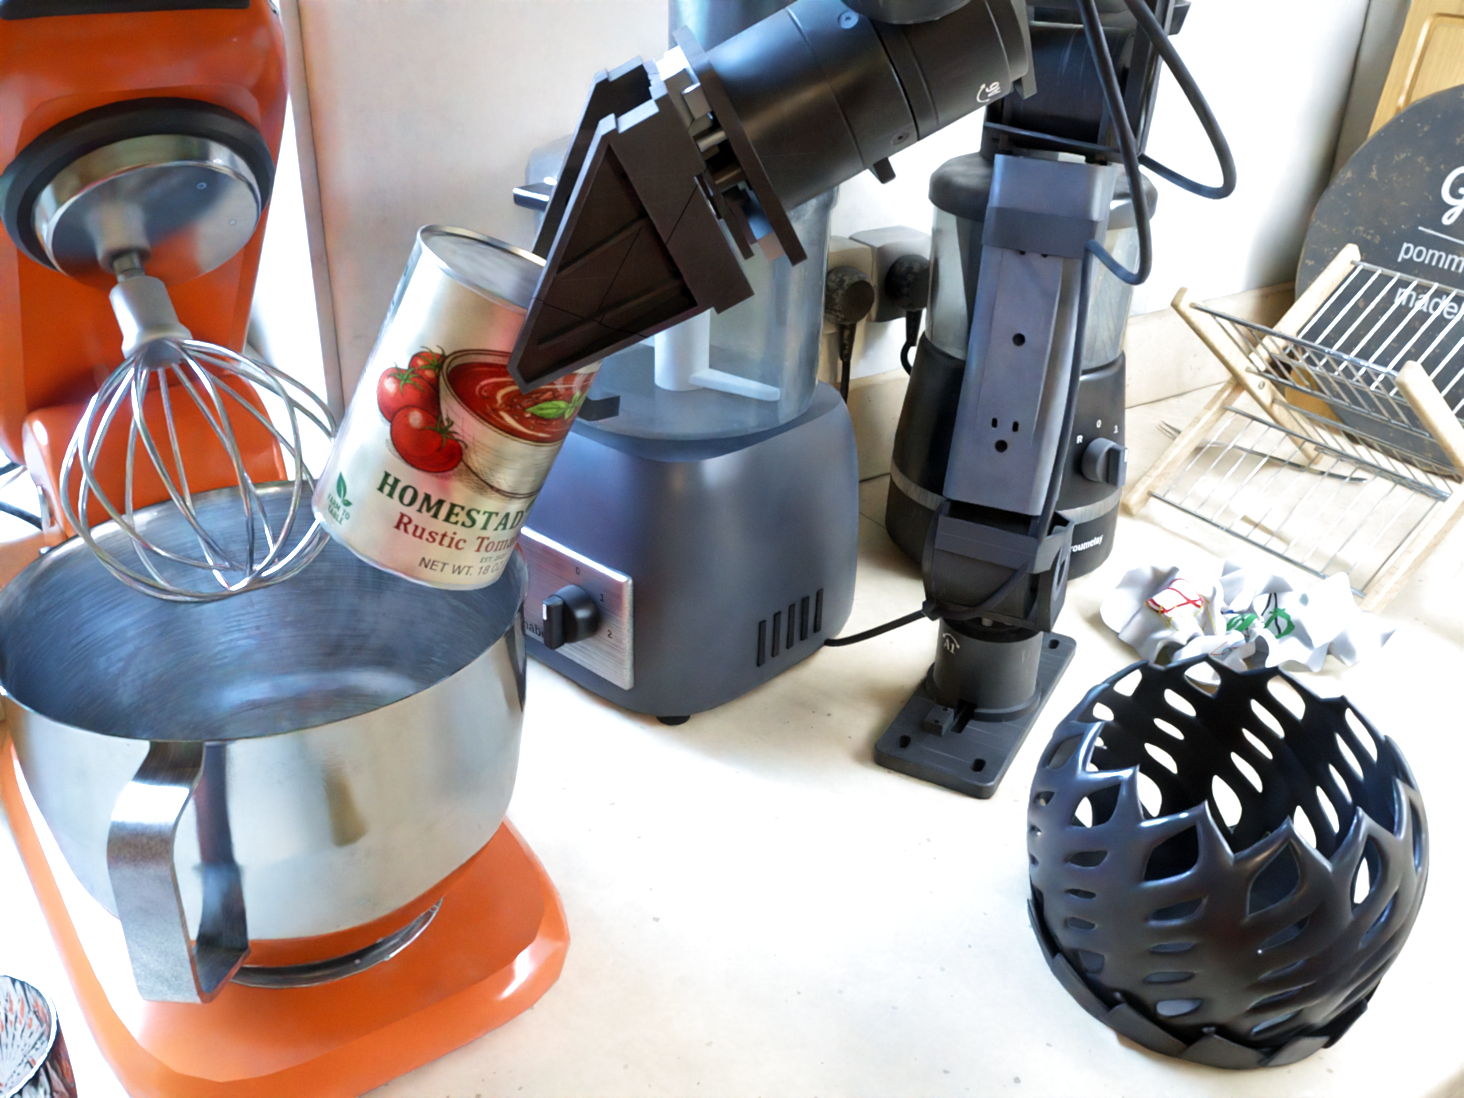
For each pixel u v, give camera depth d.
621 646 0.815
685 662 0.819
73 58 0.514
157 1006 0.594
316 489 0.524
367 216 0.862
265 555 0.688
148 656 0.667
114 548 0.638
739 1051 0.626
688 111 0.444
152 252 0.591
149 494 0.669
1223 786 0.809
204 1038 0.579
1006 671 0.832
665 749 0.829
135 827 0.473
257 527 0.680
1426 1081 0.621
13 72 0.507
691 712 0.841
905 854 0.749
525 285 0.505
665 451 0.790
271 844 0.515
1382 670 0.927
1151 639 0.924
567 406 0.502
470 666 0.537
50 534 0.701
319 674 0.717
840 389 1.076
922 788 0.801
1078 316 0.723
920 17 0.427
